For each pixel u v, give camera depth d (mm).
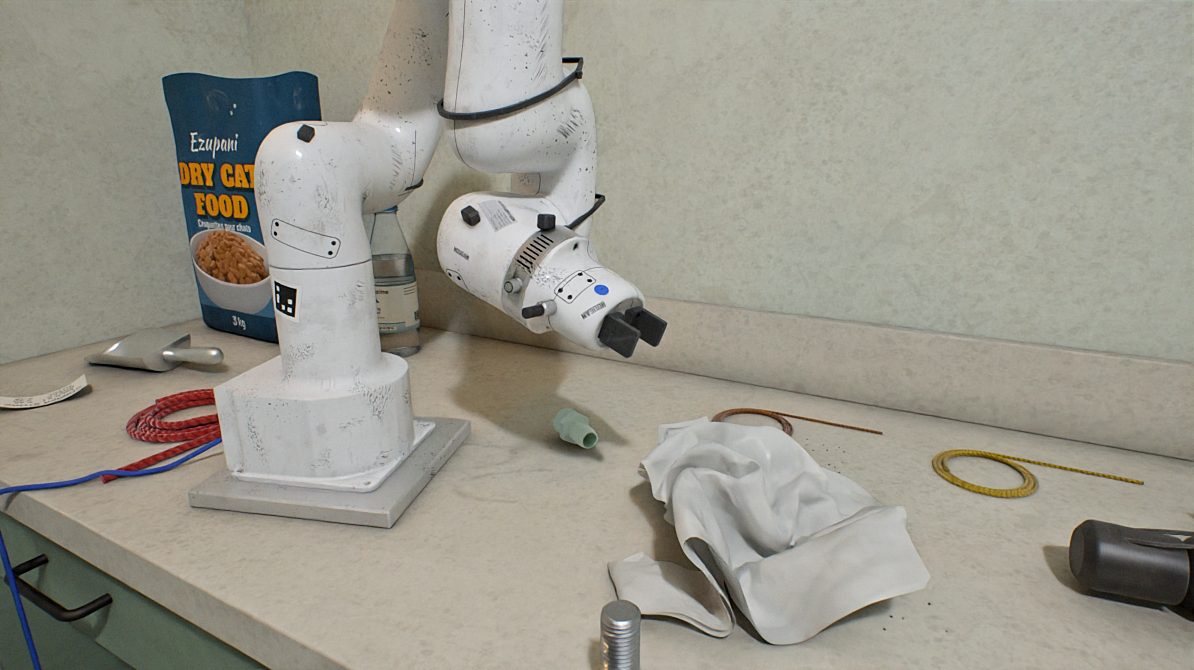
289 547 479
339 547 479
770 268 767
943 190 662
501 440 650
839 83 685
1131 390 609
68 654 960
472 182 945
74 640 965
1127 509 524
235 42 1080
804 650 382
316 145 494
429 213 998
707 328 802
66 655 958
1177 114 563
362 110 601
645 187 818
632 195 830
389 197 583
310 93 897
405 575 449
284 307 521
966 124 639
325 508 506
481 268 469
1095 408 626
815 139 709
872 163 688
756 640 390
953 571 450
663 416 705
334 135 512
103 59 922
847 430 669
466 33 434
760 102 728
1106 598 423
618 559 466
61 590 652
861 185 698
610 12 786
